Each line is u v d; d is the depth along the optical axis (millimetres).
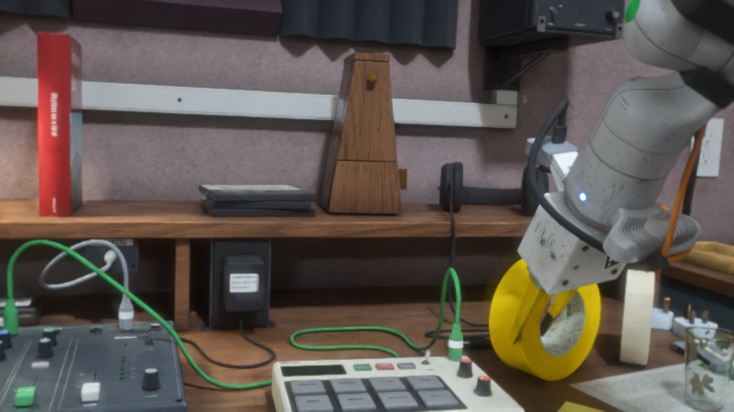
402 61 1187
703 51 482
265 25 1091
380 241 1216
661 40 480
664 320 1010
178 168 1106
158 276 1118
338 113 1050
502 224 1004
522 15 1021
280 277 1174
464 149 1239
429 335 925
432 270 1251
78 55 940
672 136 532
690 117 523
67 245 1073
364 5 1130
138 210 962
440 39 1162
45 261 1067
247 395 704
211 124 1111
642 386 777
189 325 934
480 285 1252
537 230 647
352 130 988
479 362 835
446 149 1229
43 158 854
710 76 496
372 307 1068
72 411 535
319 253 1188
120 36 1058
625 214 574
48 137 851
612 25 1027
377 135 995
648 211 582
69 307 996
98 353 667
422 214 1054
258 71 1122
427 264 1246
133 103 1049
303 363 687
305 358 823
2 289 1055
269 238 925
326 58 1150
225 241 904
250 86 1121
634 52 507
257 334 908
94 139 1066
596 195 581
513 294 760
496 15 1100
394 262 1228
